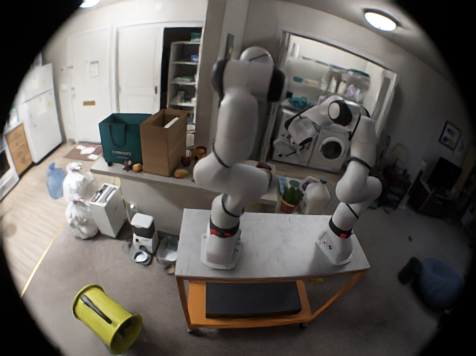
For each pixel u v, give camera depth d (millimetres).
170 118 1384
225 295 1359
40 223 1738
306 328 1483
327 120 935
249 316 1313
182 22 2063
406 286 1819
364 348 1291
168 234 2003
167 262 1794
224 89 541
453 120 2199
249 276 818
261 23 2026
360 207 835
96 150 3084
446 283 1388
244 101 504
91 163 2801
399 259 2154
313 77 3266
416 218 2909
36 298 1098
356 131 744
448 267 1693
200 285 1490
